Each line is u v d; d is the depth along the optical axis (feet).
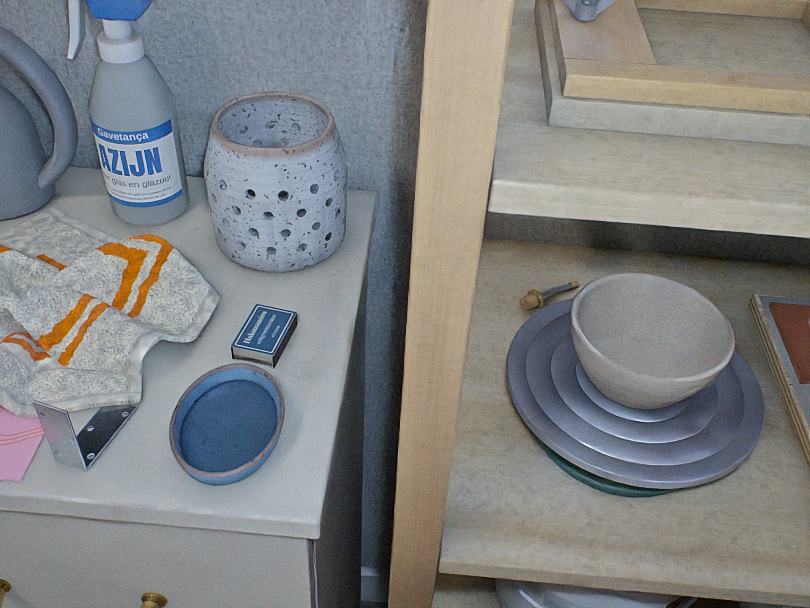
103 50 2.229
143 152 2.365
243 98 2.363
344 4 2.402
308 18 2.438
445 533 1.949
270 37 2.487
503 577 1.921
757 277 2.752
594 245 2.905
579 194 1.208
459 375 1.482
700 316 2.058
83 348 2.011
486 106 1.126
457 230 1.269
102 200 2.643
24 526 1.945
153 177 2.429
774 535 1.985
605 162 1.259
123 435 1.924
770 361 2.421
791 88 1.284
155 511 1.788
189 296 2.212
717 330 2.000
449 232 1.273
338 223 2.405
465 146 1.170
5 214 2.513
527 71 1.490
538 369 2.103
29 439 1.894
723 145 1.315
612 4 1.520
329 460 1.899
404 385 1.513
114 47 2.212
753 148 1.312
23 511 1.831
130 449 1.894
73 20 2.206
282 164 2.170
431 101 1.128
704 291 2.683
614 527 1.982
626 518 2.003
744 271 2.773
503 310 2.568
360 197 2.720
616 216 1.229
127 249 2.253
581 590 2.442
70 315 2.075
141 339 1.990
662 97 1.300
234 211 2.266
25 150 2.450
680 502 2.046
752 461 2.155
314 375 2.097
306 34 2.472
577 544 1.942
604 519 1.998
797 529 2.001
